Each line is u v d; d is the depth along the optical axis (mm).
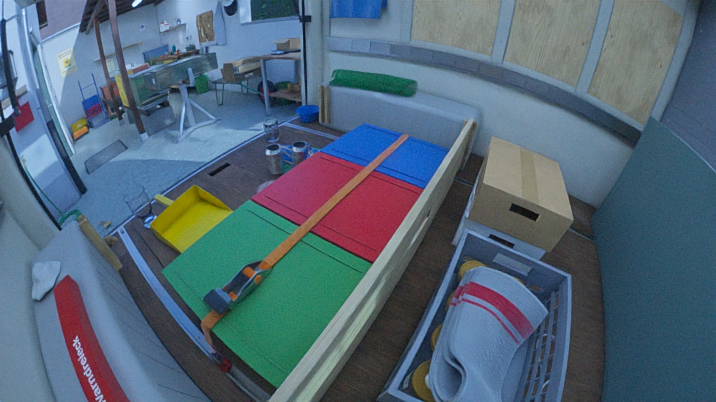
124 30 3016
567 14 562
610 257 623
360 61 1209
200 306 408
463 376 304
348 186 692
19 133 737
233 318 401
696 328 159
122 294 434
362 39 1115
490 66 905
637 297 408
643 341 312
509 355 444
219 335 373
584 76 679
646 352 283
